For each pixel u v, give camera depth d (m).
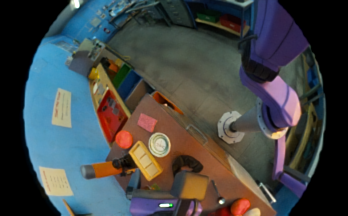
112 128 0.765
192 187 0.062
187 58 1.481
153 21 2.149
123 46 2.372
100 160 0.520
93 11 1.367
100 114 0.852
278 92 0.138
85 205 0.170
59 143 0.286
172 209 0.089
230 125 0.969
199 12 1.138
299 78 0.604
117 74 1.594
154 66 1.691
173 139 0.404
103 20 2.178
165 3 1.062
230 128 0.964
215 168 0.325
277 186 0.574
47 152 0.150
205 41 1.419
